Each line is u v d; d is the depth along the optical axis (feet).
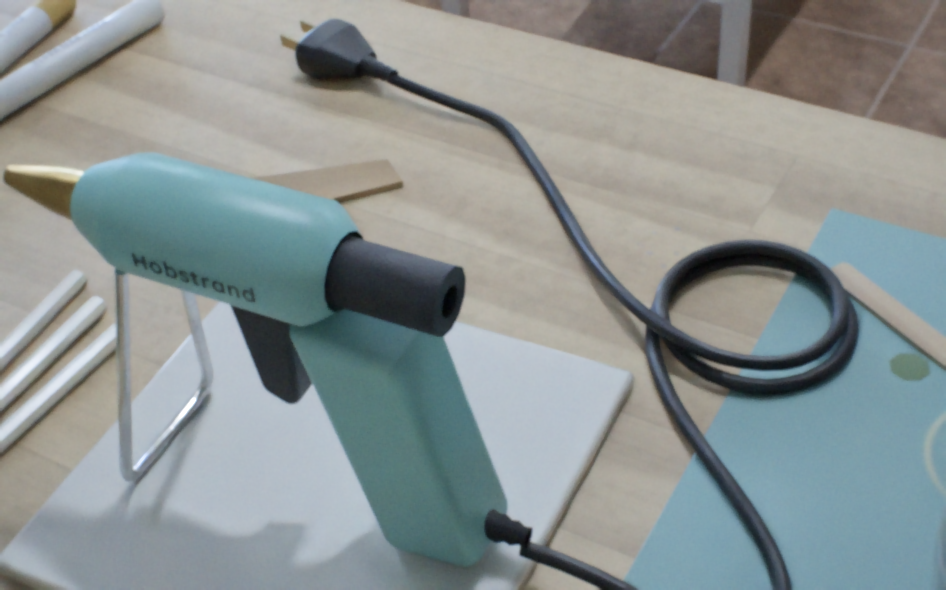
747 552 1.376
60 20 2.184
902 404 1.504
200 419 1.528
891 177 1.796
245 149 1.926
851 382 1.533
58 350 1.636
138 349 1.648
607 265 1.706
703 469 1.456
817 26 7.149
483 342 1.588
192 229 1.194
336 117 1.968
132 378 1.613
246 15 2.185
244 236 1.178
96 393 1.599
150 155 1.257
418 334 1.221
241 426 1.517
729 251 1.666
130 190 1.223
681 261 1.650
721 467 1.435
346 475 1.457
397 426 1.241
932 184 1.780
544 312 1.652
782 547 1.377
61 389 1.585
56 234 1.816
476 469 1.319
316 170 1.865
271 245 1.169
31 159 1.941
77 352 1.651
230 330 1.629
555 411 1.505
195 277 1.208
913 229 1.719
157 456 1.487
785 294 1.641
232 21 2.175
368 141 1.922
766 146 1.859
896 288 1.637
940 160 1.815
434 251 1.744
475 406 1.517
